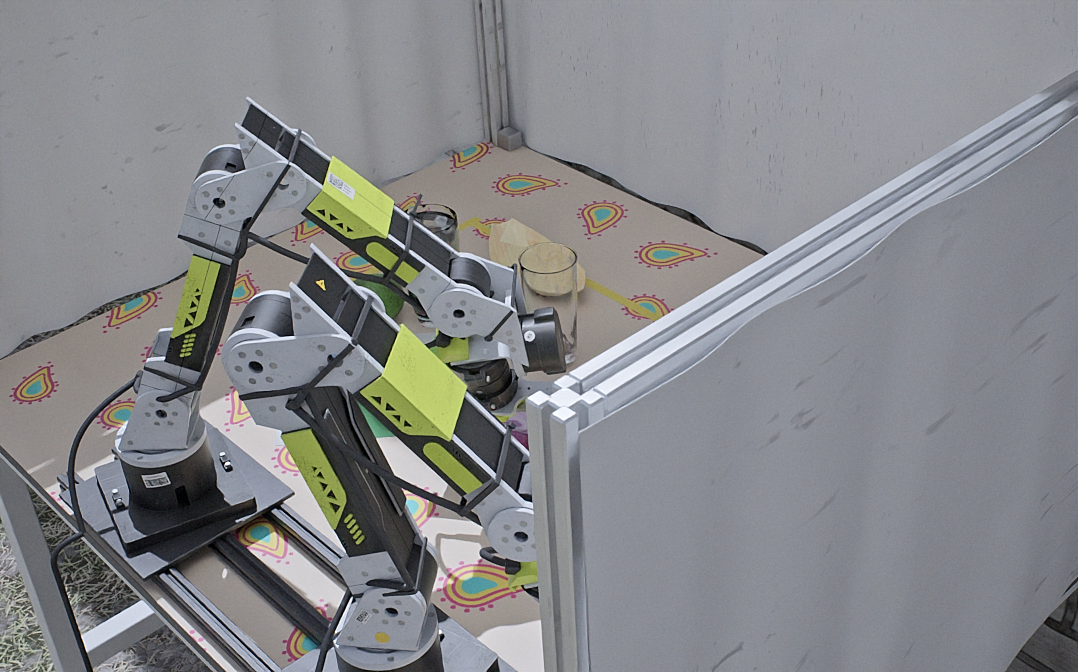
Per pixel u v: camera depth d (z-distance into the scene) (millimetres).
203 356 1374
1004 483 1124
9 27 1640
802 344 805
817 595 953
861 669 1078
